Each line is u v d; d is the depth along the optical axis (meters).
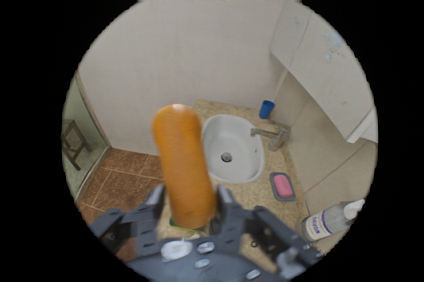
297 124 0.588
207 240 0.072
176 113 0.139
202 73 0.870
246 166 0.741
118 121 1.207
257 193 0.506
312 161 0.463
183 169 0.124
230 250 0.059
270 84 0.890
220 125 0.853
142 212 0.086
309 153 0.485
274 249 0.077
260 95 0.951
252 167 0.701
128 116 1.158
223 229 0.073
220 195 0.122
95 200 1.081
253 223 0.096
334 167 0.366
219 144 0.834
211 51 0.774
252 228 0.097
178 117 0.137
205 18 0.654
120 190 1.200
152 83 0.934
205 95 0.979
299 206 0.478
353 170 0.302
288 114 0.676
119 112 1.131
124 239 0.082
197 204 0.116
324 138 0.423
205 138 0.762
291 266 0.059
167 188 0.126
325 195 0.377
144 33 0.708
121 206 1.106
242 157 0.788
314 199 0.418
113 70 0.867
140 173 1.360
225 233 0.070
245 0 0.582
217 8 0.618
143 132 1.289
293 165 0.566
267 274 0.051
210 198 0.127
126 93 0.997
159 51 0.782
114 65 0.842
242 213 0.095
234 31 0.692
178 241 0.069
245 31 0.688
